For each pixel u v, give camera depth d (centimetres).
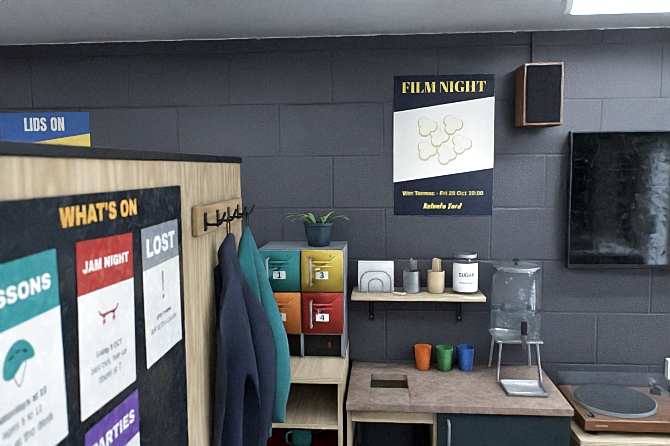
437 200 246.6
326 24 225.6
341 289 226.7
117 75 253.9
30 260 81.3
